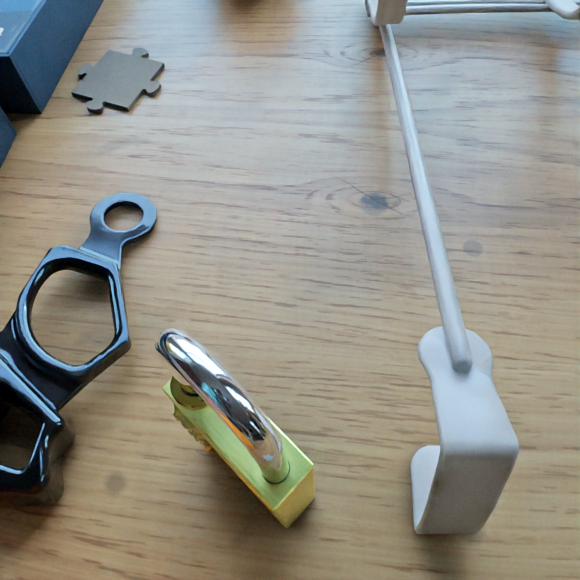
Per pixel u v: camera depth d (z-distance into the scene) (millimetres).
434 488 127
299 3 293
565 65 256
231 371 184
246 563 153
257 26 284
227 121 248
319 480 164
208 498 163
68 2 269
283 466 104
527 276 197
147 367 186
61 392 170
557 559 148
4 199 231
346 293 197
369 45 271
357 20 282
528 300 192
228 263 207
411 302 194
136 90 259
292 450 117
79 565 154
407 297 195
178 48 278
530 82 251
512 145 230
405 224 212
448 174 224
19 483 147
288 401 177
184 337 92
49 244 216
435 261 155
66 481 167
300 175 228
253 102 253
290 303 196
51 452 158
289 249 209
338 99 251
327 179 226
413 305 193
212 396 86
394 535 155
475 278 197
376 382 179
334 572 150
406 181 223
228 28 284
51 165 239
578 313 188
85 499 164
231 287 201
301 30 280
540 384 175
